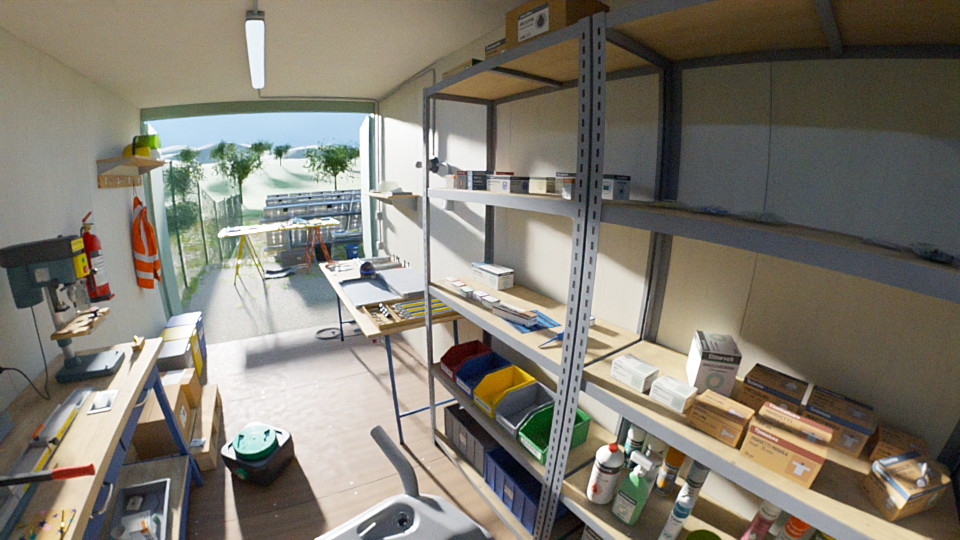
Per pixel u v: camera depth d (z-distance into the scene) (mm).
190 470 1383
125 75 1460
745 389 746
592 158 813
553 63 1095
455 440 1899
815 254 432
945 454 377
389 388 2633
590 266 870
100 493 593
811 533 648
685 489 920
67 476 453
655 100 1014
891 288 518
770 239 497
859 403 554
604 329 1254
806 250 445
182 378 1908
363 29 1577
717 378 802
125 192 2020
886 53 425
